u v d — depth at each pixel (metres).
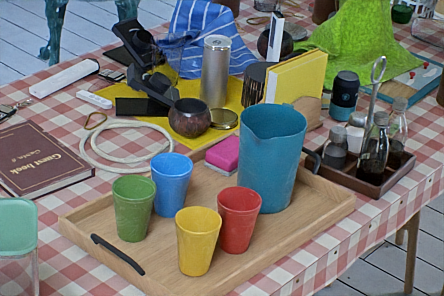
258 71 2.077
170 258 1.622
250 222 1.607
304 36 2.415
